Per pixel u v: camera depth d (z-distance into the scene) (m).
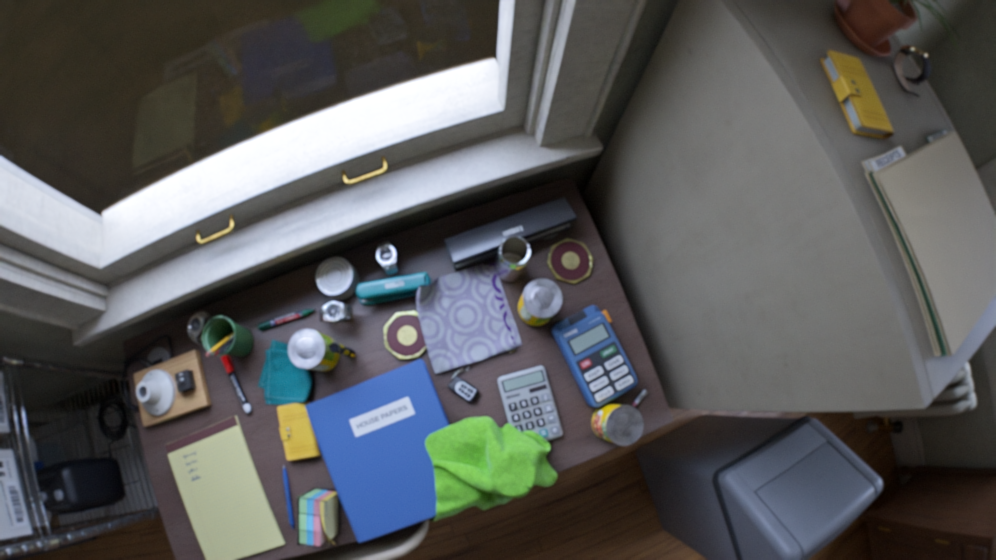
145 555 1.403
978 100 0.767
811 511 0.759
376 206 0.803
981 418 1.009
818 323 0.467
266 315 0.906
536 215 0.909
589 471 1.543
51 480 0.742
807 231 0.444
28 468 0.800
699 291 0.736
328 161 0.746
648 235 0.858
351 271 0.883
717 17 0.446
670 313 0.872
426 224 0.957
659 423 0.864
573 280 0.924
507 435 0.811
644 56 0.669
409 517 0.775
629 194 0.875
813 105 0.393
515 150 0.833
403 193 0.809
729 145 0.531
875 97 0.380
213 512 0.796
